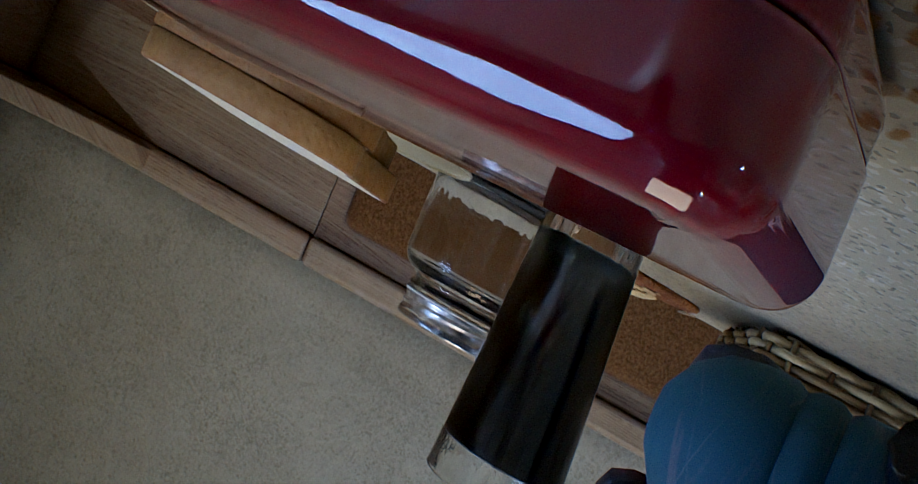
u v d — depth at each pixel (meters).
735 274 0.123
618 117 0.103
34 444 1.364
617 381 1.227
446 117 0.125
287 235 1.253
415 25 0.119
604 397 1.227
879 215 0.207
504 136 0.117
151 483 1.347
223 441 1.340
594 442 1.296
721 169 0.101
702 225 0.106
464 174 0.454
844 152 0.121
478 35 0.114
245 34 0.157
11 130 1.385
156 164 1.272
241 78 0.386
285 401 1.335
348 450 1.325
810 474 0.064
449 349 1.318
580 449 1.297
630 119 0.103
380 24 0.123
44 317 1.370
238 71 0.387
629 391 1.225
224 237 1.351
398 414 1.321
